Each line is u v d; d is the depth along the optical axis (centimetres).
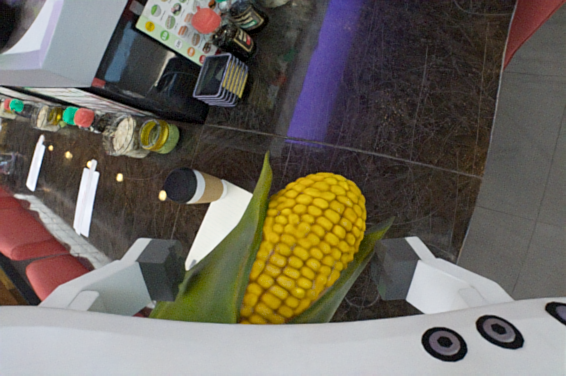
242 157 53.5
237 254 8.9
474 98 37.2
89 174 76.7
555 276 80.3
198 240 55.7
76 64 32.4
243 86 53.8
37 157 100.9
